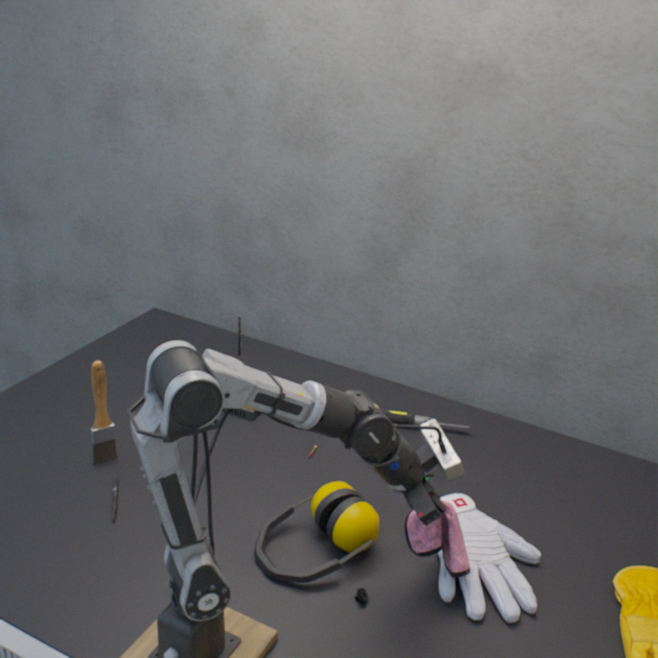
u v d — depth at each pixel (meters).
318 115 1.657
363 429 0.996
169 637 1.017
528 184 1.516
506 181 1.533
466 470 1.492
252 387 0.902
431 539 1.168
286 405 0.941
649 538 1.352
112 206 2.006
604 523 1.380
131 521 1.318
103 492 1.379
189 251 1.950
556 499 1.431
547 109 1.449
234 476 1.438
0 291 2.324
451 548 1.167
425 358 1.765
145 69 1.805
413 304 1.727
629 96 1.380
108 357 1.789
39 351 2.348
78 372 1.725
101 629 1.119
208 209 1.876
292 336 1.907
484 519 1.308
